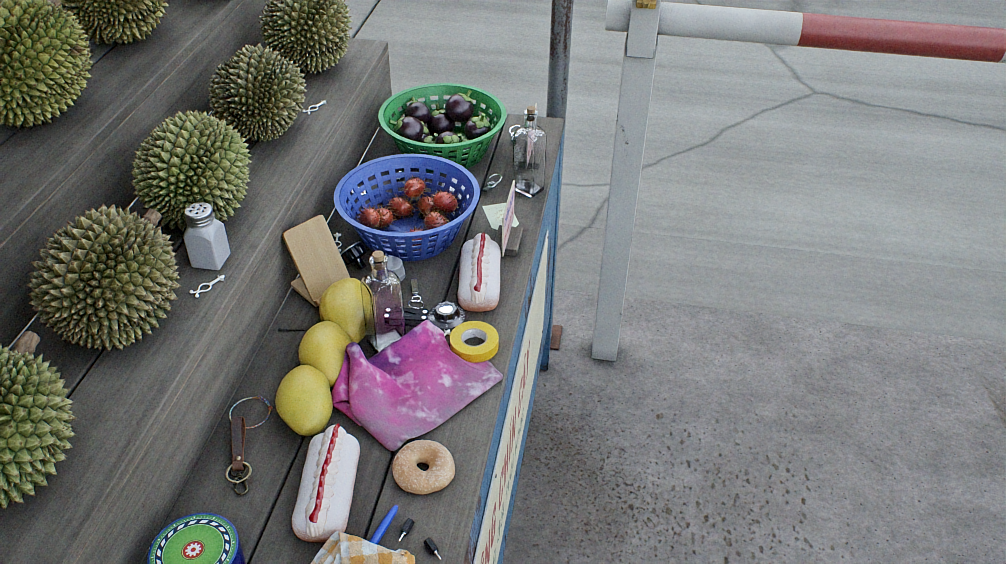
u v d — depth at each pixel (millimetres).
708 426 2323
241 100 1519
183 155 1314
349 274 1565
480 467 1243
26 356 1004
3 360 960
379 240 1540
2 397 939
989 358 2529
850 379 2459
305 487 1163
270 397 1340
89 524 994
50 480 1035
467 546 1198
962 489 2177
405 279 1555
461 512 1186
